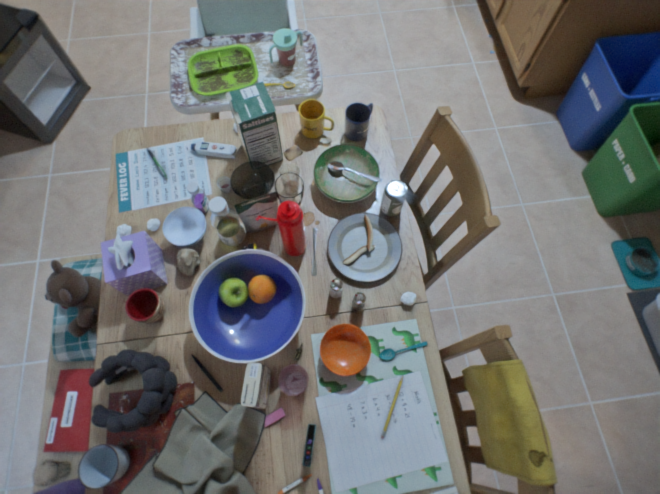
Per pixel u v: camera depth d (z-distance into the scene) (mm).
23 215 2096
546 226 2101
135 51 2516
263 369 954
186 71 1456
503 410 938
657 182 1753
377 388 1086
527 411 874
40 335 1872
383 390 1084
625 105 1897
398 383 1091
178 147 1365
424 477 1011
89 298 1251
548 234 2085
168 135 1384
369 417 1059
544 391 1803
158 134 1385
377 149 1371
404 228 1264
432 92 2420
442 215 2119
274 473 1013
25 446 1702
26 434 1719
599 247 2061
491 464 1020
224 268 1132
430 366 1111
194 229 1243
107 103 2366
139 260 1083
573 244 2065
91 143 2263
